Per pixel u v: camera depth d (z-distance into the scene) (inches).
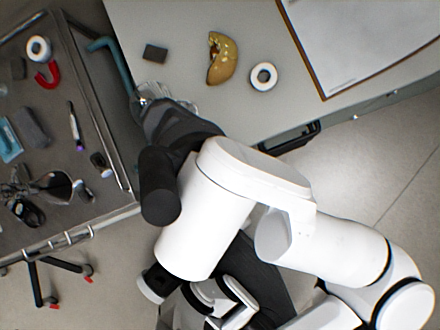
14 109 34.29
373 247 15.24
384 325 16.11
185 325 38.76
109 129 32.91
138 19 29.88
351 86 27.57
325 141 60.17
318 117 29.07
